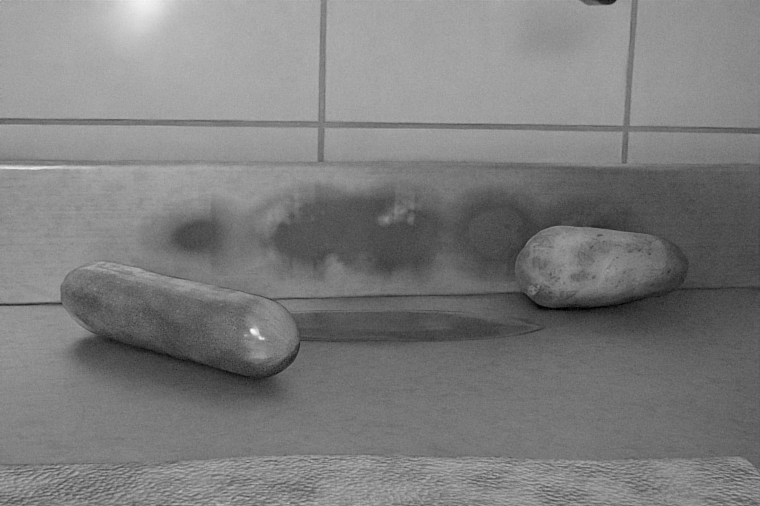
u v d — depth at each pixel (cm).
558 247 62.4
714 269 70.7
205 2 63.8
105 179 61.2
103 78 63.4
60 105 63.1
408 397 48.0
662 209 69.1
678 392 49.8
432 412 46.2
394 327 59.1
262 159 66.3
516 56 68.5
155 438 42.3
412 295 66.7
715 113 72.3
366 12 66.0
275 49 65.2
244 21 64.5
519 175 66.5
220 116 65.3
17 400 46.0
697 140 72.4
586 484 38.8
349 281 65.5
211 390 48.1
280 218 63.8
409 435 43.5
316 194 63.9
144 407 45.7
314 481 38.4
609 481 39.1
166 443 41.8
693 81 71.5
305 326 58.8
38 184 60.5
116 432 42.8
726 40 71.5
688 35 70.8
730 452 42.6
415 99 67.7
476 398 48.2
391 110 67.5
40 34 62.1
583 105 70.2
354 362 52.9
